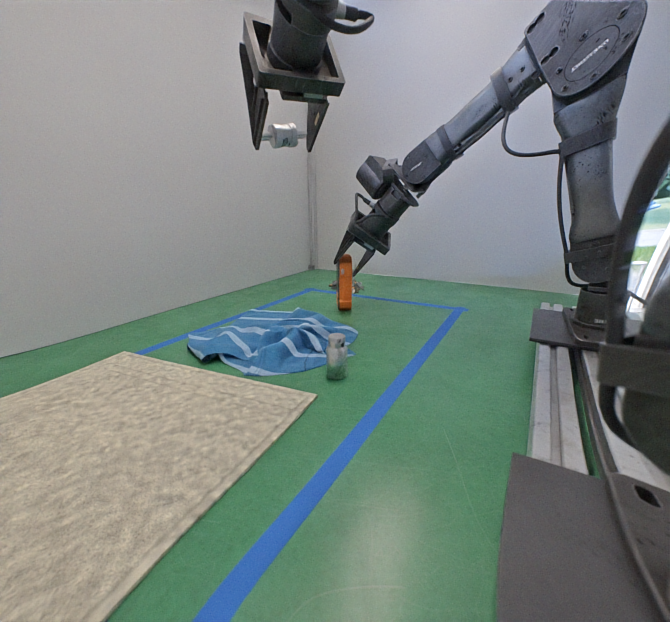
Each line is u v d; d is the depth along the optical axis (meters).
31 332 0.636
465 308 0.865
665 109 0.837
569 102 0.512
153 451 0.370
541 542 0.223
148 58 0.742
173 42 0.783
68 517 0.298
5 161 0.593
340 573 0.250
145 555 0.262
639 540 0.223
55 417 0.431
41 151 0.620
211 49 0.859
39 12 0.631
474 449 0.376
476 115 0.580
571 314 0.630
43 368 0.569
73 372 0.544
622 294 0.153
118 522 0.289
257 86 0.374
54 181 0.633
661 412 0.159
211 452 0.369
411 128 1.076
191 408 0.448
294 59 0.370
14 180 0.599
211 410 0.444
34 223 0.619
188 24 0.809
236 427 0.410
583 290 0.566
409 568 0.253
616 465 0.299
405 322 0.769
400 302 0.920
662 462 0.164
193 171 0.866
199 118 0.856
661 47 0.830
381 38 1.047
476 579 0.247
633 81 0.845
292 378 0.530
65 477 0.338
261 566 0.255
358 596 0.236
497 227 1.037
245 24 0.374
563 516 0.241
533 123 0.925
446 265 1.142
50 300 0.650
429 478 0.337
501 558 0.212
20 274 0.613
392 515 0.297
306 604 0.232
